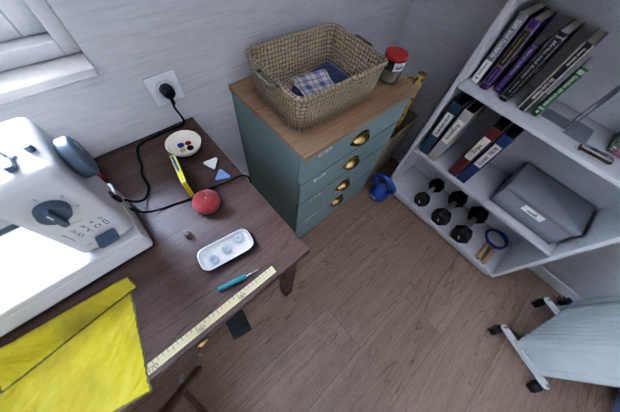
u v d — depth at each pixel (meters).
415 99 1.420
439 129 1.126
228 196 0.658
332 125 0.752
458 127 1.056
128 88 0.616
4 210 0.322
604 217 0.969
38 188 0.331
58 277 0.452
